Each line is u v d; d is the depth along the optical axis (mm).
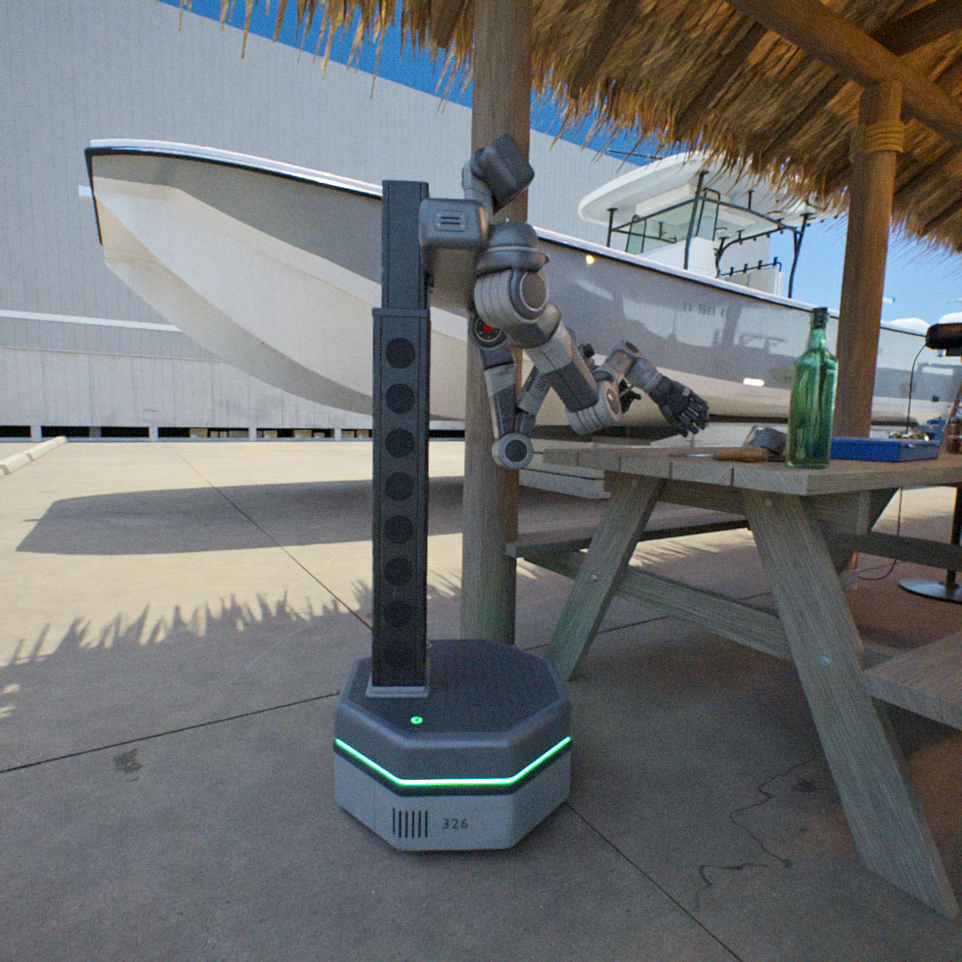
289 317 4025
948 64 3236
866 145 2698
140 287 5259
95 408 14154
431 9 2362
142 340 14511
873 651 1095
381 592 1173
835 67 2567
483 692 1221
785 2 2216
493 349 1376
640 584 1594
